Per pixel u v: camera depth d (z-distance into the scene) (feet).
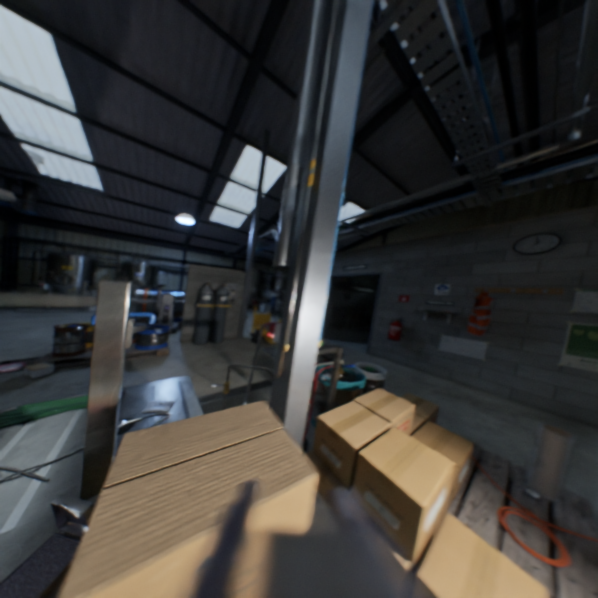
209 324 10.728
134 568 0.546
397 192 19.280
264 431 1.117
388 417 2.800
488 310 6.805
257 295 30.851
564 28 7.343
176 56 8.858
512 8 7.105
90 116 11.027
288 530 0.183
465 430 4.754
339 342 13.201
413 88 10.239
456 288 7.895
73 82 9.616
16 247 18.526
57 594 0.811
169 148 13.196
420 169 16.389
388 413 2.900
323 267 1.974
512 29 7.349
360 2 1.796
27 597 0.784
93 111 10.894
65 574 0.868
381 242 27.118
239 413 1.266
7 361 6.529
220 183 16.607
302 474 0.866
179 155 13.789
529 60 3.145
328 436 2.525
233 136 11.979
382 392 3.551
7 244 18.328
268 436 1.080
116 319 1.305
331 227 1.965
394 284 9.970
